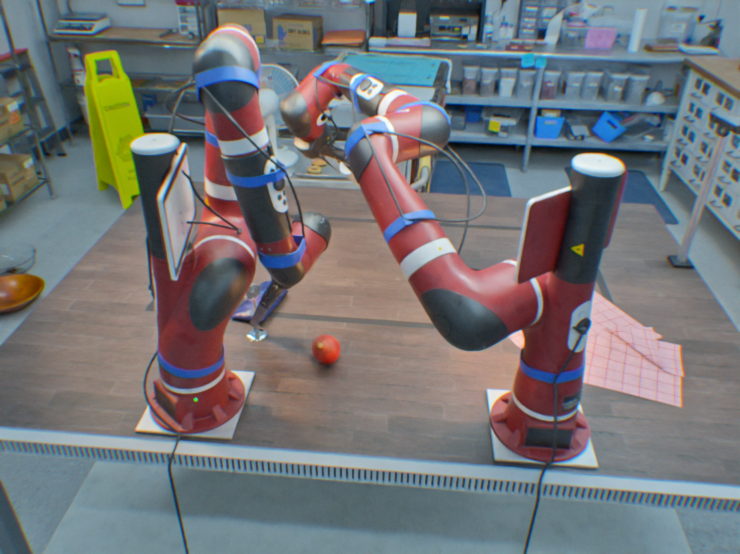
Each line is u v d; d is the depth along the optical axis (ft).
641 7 15.225
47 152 16.225
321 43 14.950
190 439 4.338
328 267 6.287
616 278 6.194
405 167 8.617
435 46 14.487
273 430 4.420
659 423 4.536
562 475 4.137
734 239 13.001
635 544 6.105
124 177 13.537
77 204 13.914
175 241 3.616
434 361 5.082
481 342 3.663
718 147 5.758
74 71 15.979
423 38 14.873
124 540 6.057
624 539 6.150
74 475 7.643
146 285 5.960
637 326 5.519
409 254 3.785
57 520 7.109
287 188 7.873
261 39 15.385
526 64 14.178
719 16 15.171
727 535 7.078
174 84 16.460
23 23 15.175
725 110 12.151
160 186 3.587
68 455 4.363
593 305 5.783
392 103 4.505
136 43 15.308
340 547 6.027
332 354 4.900
